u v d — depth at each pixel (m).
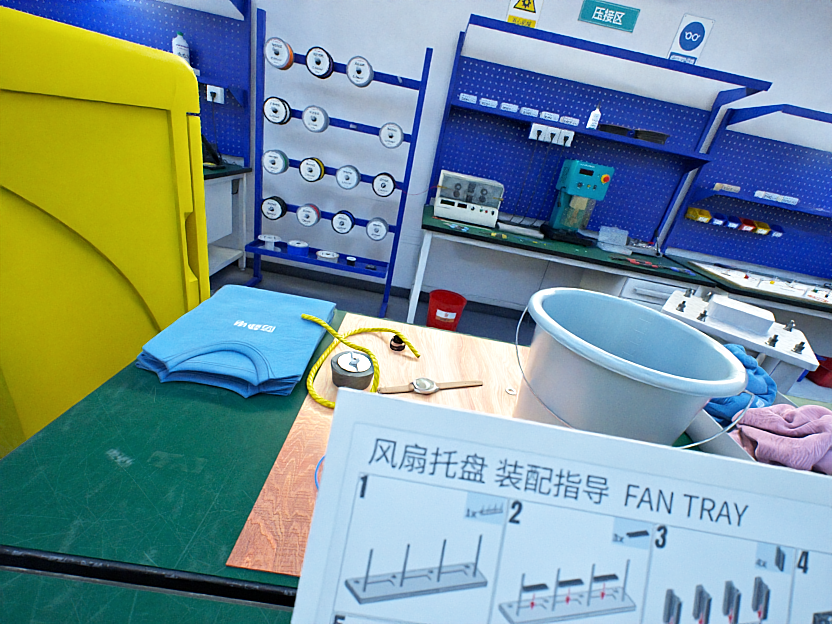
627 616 0.249
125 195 0.972
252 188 2.867
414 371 0.820
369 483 0.244
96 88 0.831
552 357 0.521
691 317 1.366
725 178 2.682
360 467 0.244
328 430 0.617
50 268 0.879
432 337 0.978
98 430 0.536
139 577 0.399
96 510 0.439
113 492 0.462
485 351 0.965
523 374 0.573
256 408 0.633
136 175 0.983
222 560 0.417
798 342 1.340
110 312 1.046
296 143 2.725
